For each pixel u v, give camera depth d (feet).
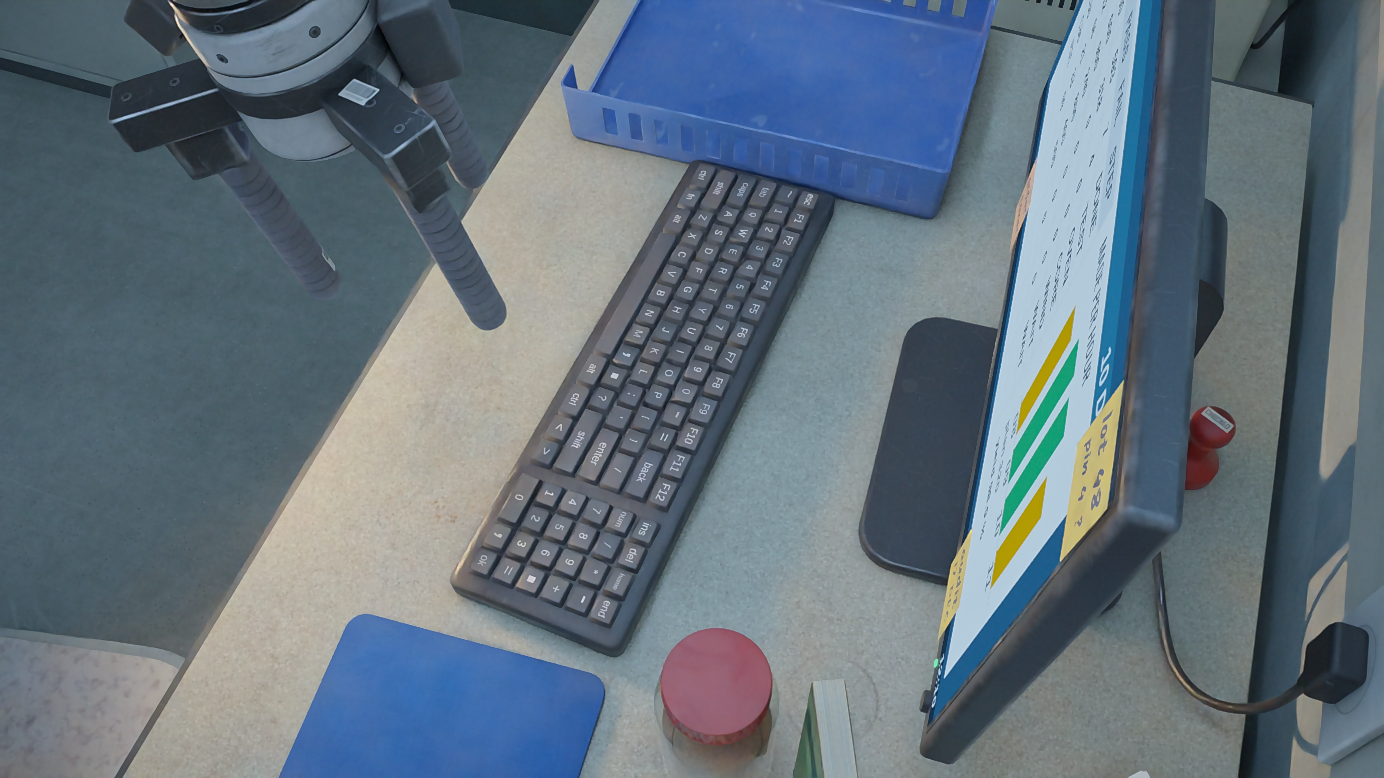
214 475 5.689
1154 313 1.381
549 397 2.988
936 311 3.115
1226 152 3.415
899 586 2.691
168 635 5.241
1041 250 2.275
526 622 2.659
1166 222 1.457
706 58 3.645
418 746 2.495
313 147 1.407
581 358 2.999
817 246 3.229
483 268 1.588
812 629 2.639
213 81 1.367
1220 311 2.073
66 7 6.464
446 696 2.554
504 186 3.384
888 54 3.642
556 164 3.428
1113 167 1.772
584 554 2.687
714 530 2.777
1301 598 2.715
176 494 5.635
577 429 2.856
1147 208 1.490
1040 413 1.830
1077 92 2.354
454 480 2.862
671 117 3.262
